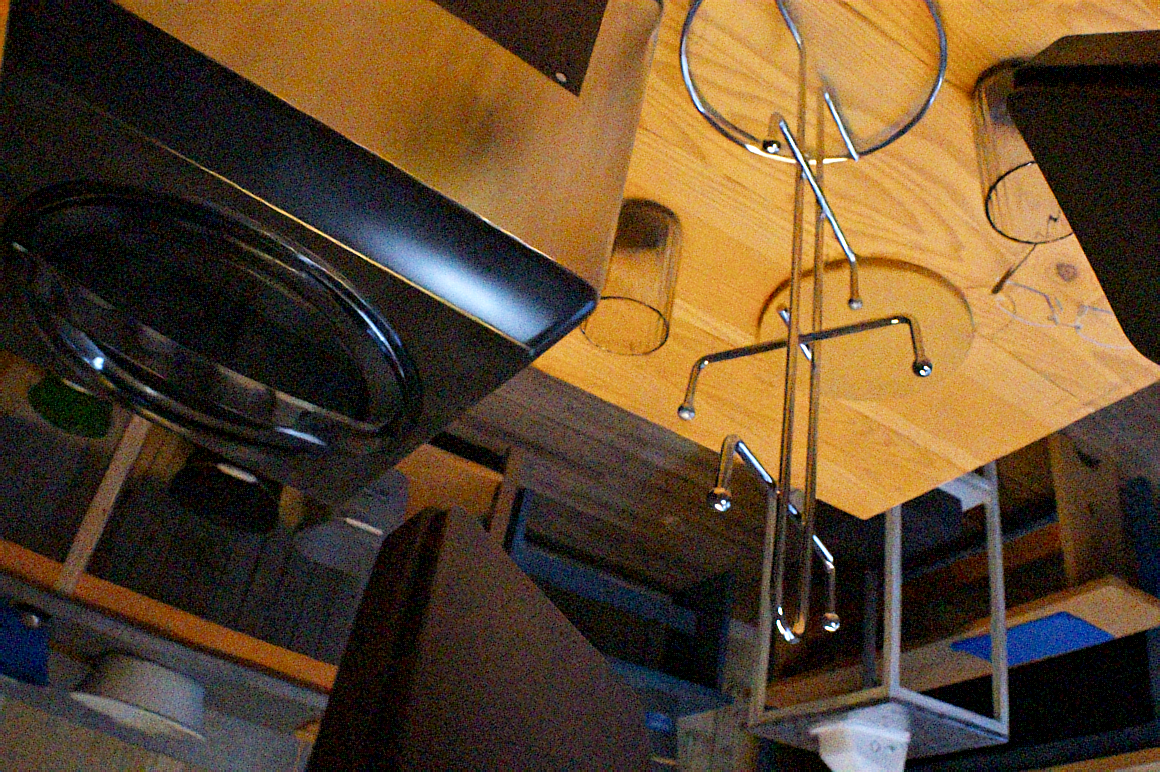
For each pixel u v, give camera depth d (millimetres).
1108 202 65
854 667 2309
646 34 481
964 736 1714
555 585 2819
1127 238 66
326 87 335
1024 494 2268
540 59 418
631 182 644
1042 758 2018
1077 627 1866
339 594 2667
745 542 2780
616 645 3063
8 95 292
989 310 683
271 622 2528
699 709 2821
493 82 392
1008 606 2870
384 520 2388
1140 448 2005
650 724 2625
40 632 1862
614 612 3115
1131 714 2560
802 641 2731
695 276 716
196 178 316
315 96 330
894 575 1732
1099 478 2026
